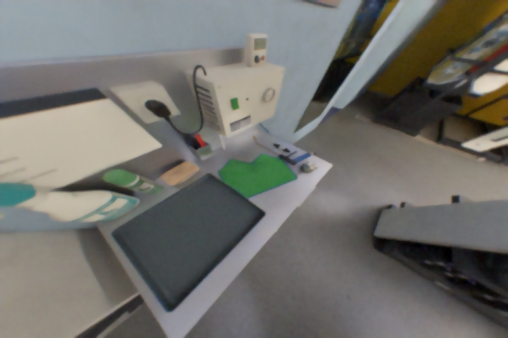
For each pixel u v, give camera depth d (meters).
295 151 0.630
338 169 1.682
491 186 1.698
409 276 1.018
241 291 0.892
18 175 0.241
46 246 0.337
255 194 0.484
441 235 0.789
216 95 0.296
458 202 0.901
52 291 0.277
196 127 0.446
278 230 1.158
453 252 0.720
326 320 0.836
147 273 0.318
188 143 0.474
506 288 0.566
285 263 1.010
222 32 0.315
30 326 0.225
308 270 0.993
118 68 0.230
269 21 0.374
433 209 0.951
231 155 0.604
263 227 0.415
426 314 0.889
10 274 0.258
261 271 0.968
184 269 0.333
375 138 2.200
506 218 0.644
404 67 2.978
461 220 0.774
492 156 1.981
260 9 0.336
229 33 0.327
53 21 0.175
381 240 1.121
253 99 0.394
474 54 1.525
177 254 0.351
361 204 1.386
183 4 0.242
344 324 0.831
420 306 0.913
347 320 0.843
